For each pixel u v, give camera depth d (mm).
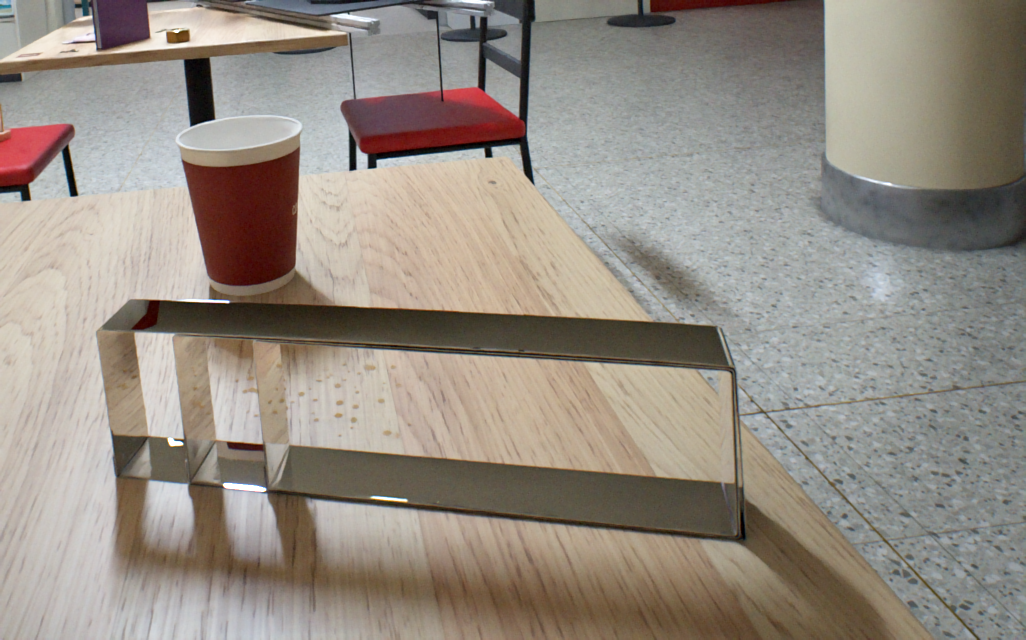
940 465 1418
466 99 2212
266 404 397
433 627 315
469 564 343
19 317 588
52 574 354
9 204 828
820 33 5178
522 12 1970
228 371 500
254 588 339
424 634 312
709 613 312
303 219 733
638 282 2144
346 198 777
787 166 2903
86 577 351
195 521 379
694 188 2762
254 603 332
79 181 3312
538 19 6402
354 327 386
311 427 441
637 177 2904
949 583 1186
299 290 598
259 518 378
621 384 458
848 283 2059
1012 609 1137
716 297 2039
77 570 355
